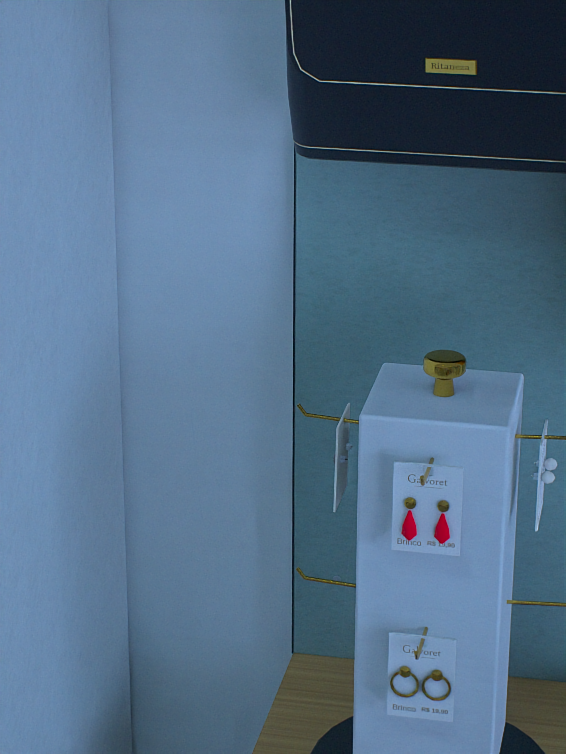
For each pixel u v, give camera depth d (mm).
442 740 1461
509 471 1383
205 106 1572
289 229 1597
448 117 1407
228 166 1587
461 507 1360
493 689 1435
